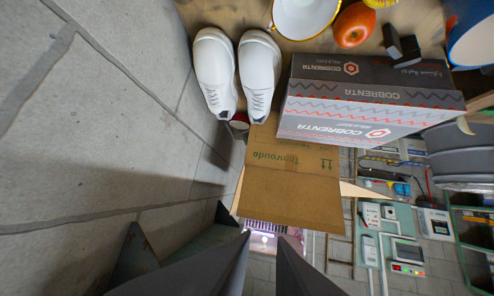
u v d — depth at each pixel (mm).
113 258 245
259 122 536
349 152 2419
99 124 199
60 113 160
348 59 337
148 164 294
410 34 285
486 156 1232
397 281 1879
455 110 277
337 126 402
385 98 294
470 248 1801
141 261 246
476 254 1927
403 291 1845
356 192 611
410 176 2257
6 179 131
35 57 138
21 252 145
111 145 218
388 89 300
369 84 307
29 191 145
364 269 1935
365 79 316
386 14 262
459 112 279
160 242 366
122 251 252
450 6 211
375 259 1898
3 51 122
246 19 305
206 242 537
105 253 230
